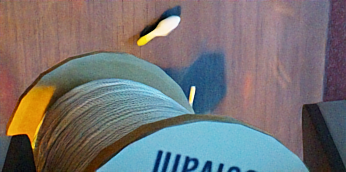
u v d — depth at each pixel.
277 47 0.314
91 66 0.145
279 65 0.318
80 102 0.130
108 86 0.134
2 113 0.249
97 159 0.094
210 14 0.289
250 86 0.311
